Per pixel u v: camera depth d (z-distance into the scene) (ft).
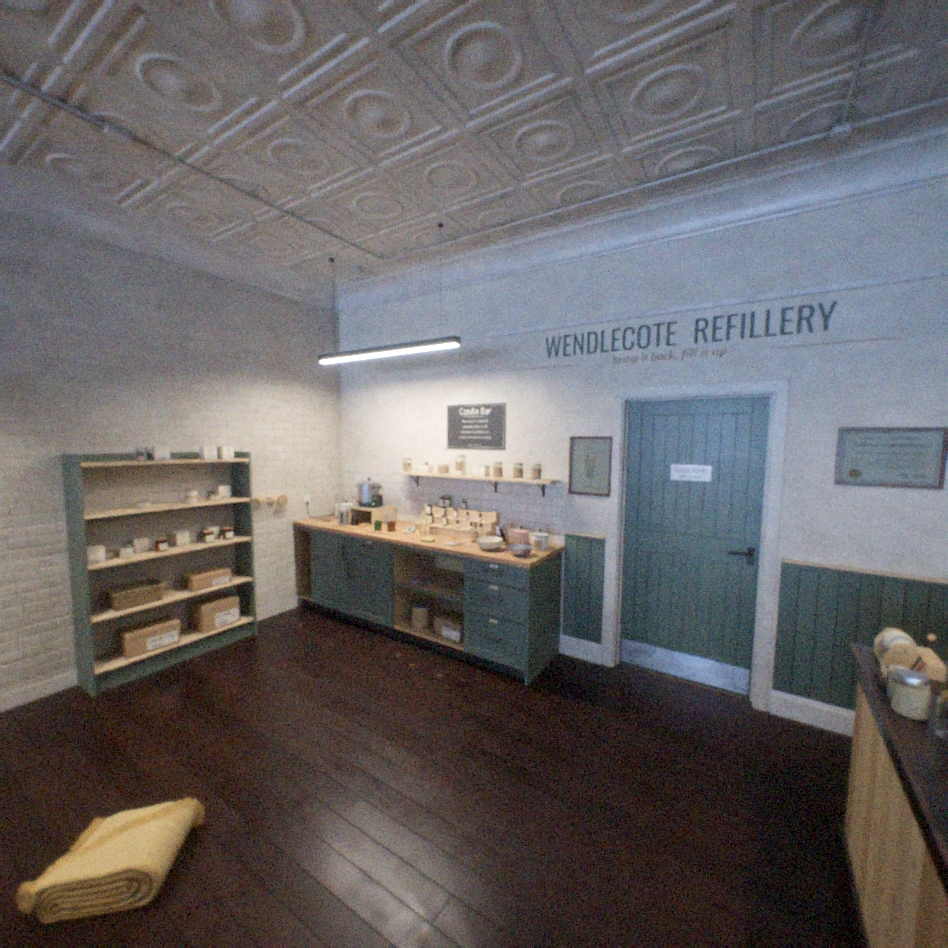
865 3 5.106
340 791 7.182
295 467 14.654
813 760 7.991
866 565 8.402
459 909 5.401
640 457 10.862
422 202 9.476
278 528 14.254
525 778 7.497
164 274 11.186
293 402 14.460
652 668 11.001
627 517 11.091
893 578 8.166
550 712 9.318
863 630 8.463
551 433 11.703
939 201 7.563
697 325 9.673
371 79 6.272
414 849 6.182
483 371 12.712
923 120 6.947
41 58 5.974
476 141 7.515
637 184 8.740
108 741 8.299
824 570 8.713
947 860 2.891
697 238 9.566
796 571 8.976
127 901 5.356
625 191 8.891
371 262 12.764
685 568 10.469
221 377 12.501
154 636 10.694
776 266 8.848
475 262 12.271
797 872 5.908
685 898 5.558
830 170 8.026
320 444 15.442
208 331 12.141
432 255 12.260
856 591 8.481
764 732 8.746
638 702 9.705
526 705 9.554
